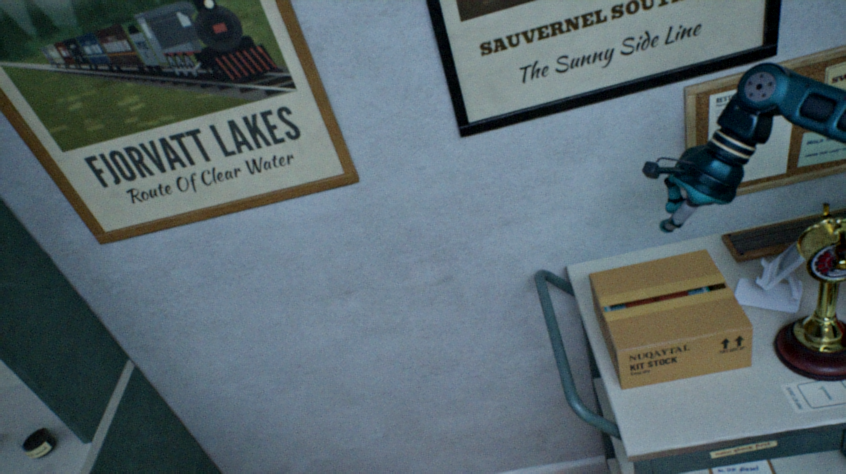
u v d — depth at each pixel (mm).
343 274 1472
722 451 1085
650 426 1087
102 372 1486
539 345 1629
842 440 1076
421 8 1116
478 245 1431
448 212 1374
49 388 1321
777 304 1199
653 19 1133
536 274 1348
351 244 1420
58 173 1277
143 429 1585
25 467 1402
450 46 1141
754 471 1351
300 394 1719
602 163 1312
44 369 1319
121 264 1438
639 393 1140
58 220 1363
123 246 1408
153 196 1326
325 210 1363
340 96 1209
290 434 1820
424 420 1799
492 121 1230
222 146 1260
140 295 1494
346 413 1772
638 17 1130
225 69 1167
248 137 1249
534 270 1479
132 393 1575
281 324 1562
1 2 1092
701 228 1418
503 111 1229
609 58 1173
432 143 1273
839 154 1303
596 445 1885
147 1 1094
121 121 1224
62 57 1148
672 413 1095
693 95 1213
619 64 1180
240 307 1525
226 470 1912
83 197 1323
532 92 1208
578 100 1209
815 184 1357
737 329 1067
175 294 1495
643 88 1199
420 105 1224
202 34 1129
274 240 1408
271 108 1214
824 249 954
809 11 1140
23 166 1284
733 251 1318
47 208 1344
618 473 1793
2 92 1182
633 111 1244
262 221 1377
